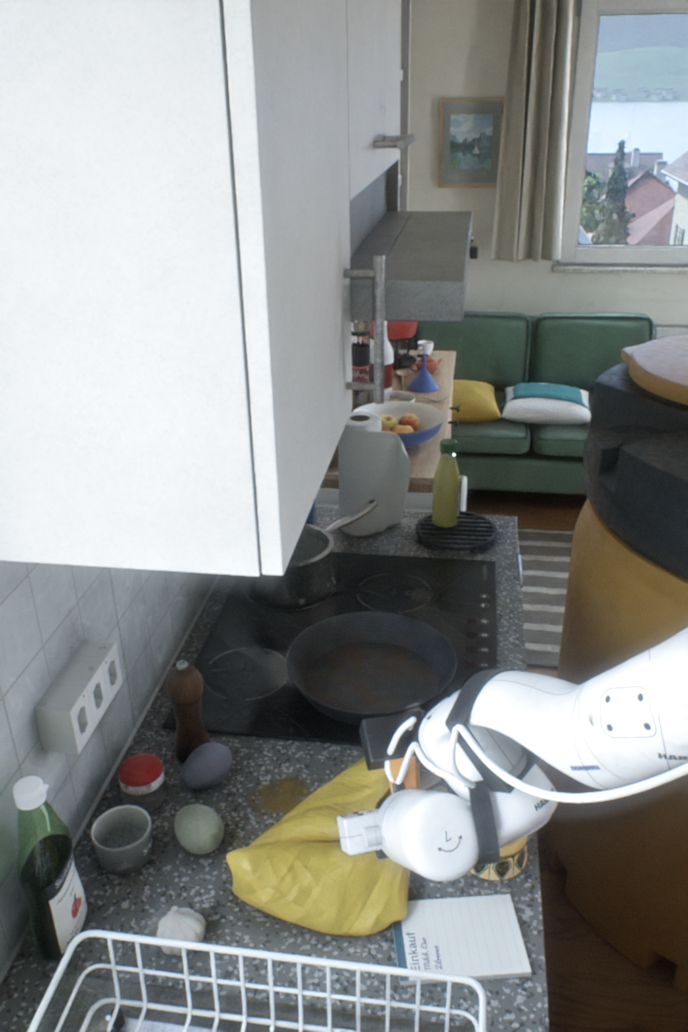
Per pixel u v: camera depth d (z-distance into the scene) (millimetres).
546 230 4186
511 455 3902
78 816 1165
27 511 714
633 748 619
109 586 1232
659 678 593
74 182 589
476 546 1835
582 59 3946
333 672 1461
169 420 658
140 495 691
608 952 1996
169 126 563
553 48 3803
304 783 1245
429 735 785
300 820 1098
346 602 1667
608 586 1753
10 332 645
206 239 593
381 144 1142
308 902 1010
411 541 1896
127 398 655
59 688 1061
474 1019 849
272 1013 895
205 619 1635
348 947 1006
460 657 1501
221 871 1107
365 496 1873
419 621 1514
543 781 788
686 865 1768
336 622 1531
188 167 573
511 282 4408
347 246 959
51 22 546
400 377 3315
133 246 602
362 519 1904
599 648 1813
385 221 1413
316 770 1268
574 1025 1842
